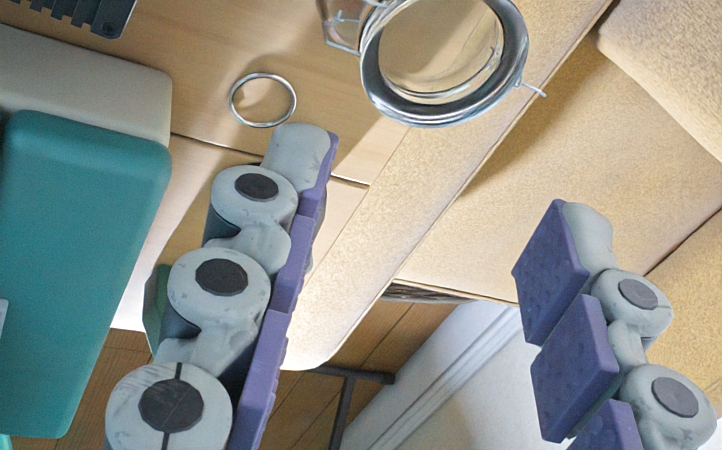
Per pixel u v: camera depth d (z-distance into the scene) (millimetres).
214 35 317
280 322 104
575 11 474
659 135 810
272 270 113
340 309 682
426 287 997
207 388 91
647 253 960
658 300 134
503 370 1570
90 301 329
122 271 317
